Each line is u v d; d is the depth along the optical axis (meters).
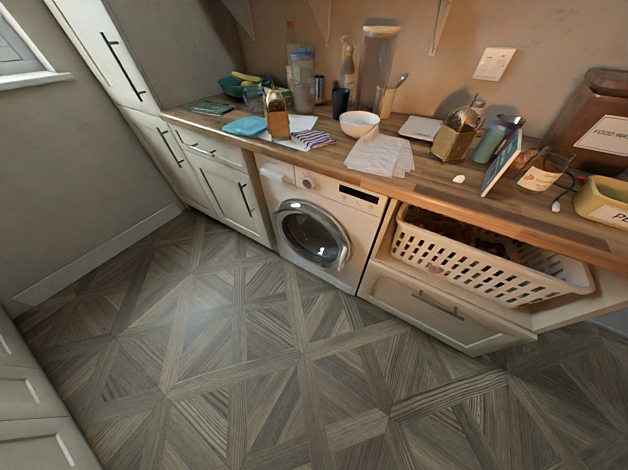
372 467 0.777
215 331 1.101
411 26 0.728
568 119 0.561
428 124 0.784
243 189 0.990
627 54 0.553
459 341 0.890
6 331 0.920
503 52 0.644
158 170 1.477
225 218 1.386
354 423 0.860
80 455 0.672
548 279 0.528
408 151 0.661
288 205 0.885
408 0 0.692
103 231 1.336
